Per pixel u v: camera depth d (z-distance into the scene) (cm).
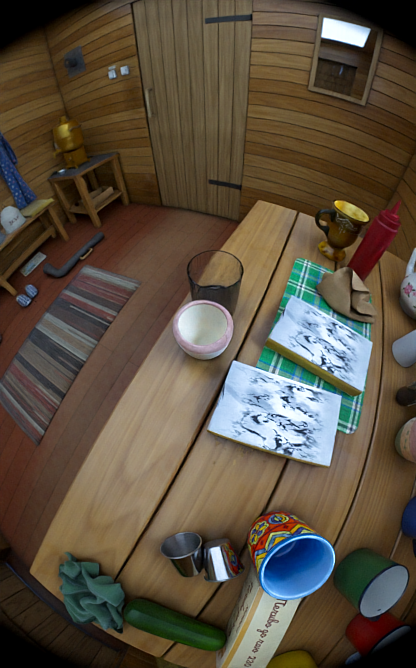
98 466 25.2
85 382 105.7
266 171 119.6
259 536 17.1
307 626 11.2
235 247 45.5
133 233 167.4
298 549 17.9
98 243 163.9
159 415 29.0
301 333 31.5
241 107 86.2
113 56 60.7
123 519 21.6
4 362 110.9
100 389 104.0
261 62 54.8
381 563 11.9
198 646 9.0
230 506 22.9
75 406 99.1
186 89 83.4
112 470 25.0
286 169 111.8
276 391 27.3
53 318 126.2
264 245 45.9
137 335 119.1
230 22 35.2
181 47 55.0
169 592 16.1
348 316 34.8
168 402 29.9
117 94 91.8
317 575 11.8
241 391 27.5
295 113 76.4
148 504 22.9
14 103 63.1
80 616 10.7
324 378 29.7
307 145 91.0
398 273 43.3
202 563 17.1
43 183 139.8
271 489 23.8
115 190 183.8
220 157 124.9
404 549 15.1
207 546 18.2
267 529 17.4
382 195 90.4
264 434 24.8
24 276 151.8
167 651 9.7
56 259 158.4
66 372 107.7
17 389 101.6
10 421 92.1
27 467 80.5
